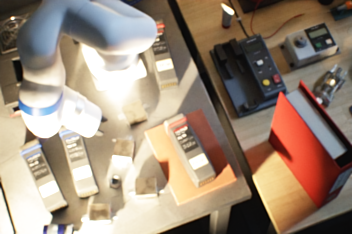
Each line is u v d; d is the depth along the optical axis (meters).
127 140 1.754
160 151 1.763
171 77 1.787
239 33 2.055
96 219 1.680
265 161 1.905
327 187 1.706
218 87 1.991
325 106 1.962
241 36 2.051
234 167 1.753
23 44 1.390
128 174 1.752
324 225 2.609
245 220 2.440
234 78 1.983
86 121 1.638
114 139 1.766
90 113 1.646
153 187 1.706
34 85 1.478
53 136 1.794
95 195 1.733
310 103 1.649
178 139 1.709
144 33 1.529
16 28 1.817
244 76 1.984
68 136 1.730
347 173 1.657
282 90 1.935
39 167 1.702
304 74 2.000
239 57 1.990
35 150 1.718
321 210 1.850
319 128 1.625
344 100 1.967
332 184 1.667
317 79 1.994
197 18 2.077
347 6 2.040
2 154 1.779
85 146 1.724
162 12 1.925
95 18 1.401
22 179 1.753
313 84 1.988
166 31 1.902
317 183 1.754
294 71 2.005
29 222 1.711
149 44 1.596
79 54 1.881
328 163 1.618
